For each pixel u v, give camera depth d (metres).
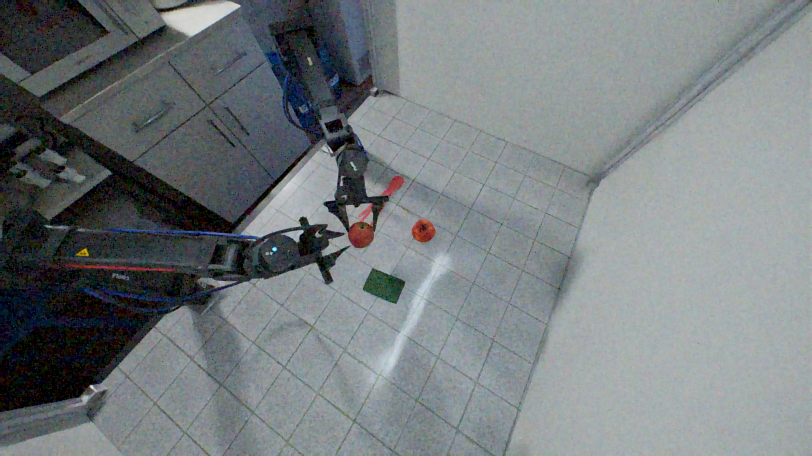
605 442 0.360
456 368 0.640
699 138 0.495
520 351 0.655
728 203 0.367
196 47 0.953
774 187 0.319
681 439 0.278
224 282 0.734
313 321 0.688
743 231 0.327
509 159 0.915
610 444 0.351
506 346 0.660
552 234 0.792
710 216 0.384
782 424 0.216
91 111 0.804
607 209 0.701
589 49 0.606
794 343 0.234
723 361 0.278
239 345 0.665
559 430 0.454
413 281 0.732
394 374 0.635
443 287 0.725
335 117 0.568
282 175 1.741
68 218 1.232
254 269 0.445
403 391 0.620
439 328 0.679
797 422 0.209
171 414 0.603
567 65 0.656
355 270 0.747
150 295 0.503
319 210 0.831
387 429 0.589
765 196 0.323
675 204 0.466
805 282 0.247
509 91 0.792
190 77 0.981
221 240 0.446
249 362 0.648
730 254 0.328
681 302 0.358
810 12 0.400
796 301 0.247
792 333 0.238
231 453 0.572
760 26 0.447
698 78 0.546
